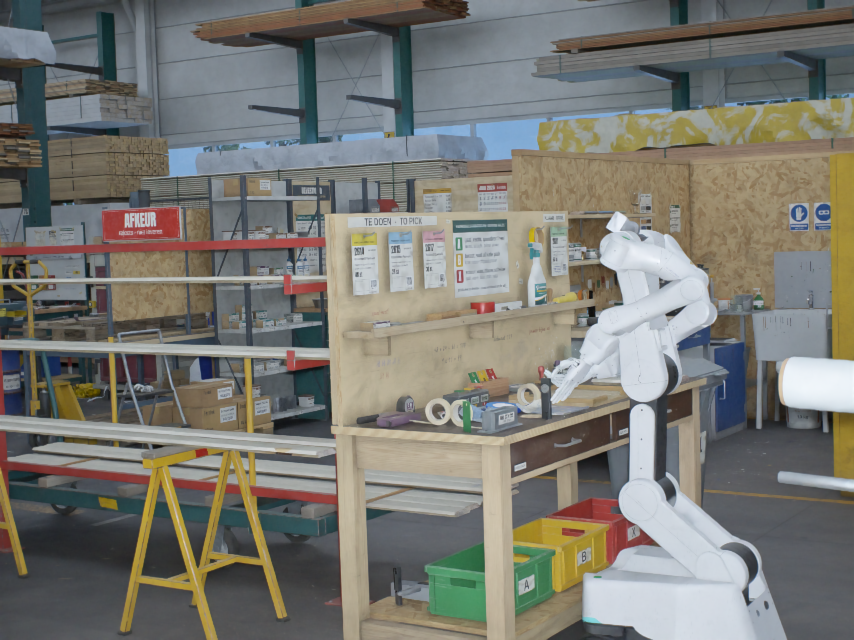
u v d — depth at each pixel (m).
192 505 6.247
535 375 5.688
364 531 4.622
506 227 5.470
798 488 7.718
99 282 6.122
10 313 11.969
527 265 5.622
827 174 10.044
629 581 4.421
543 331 5.745
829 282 10.091
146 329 10.364
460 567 4.768
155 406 9.765
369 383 4.680
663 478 4.607
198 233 10.595
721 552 4.405
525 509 7.400
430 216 4.996
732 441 9.435
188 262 10.503
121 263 9.907
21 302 12.310
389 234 4.731
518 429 4.357
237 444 5.056
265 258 11.032
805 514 7.035
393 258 4.752
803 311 10.098
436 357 5.040
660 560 4.731
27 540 7.024
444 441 4.330
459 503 5.746
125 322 10.178
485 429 4.331
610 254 4.325
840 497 7.430
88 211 16.101
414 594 4.790
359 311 4.628
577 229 9.015
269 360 10.680
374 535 6.888
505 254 5.465
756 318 9.807
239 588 5.935
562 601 4.705
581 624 5.233
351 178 14.066
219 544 6.261
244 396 10.133
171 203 15.493
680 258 4.310
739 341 9.881
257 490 5.855
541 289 5.545
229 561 5.468
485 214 5.331
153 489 5.144
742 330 9.950
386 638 4.551
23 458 7.319
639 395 4.502
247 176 14.843
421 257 4.949
